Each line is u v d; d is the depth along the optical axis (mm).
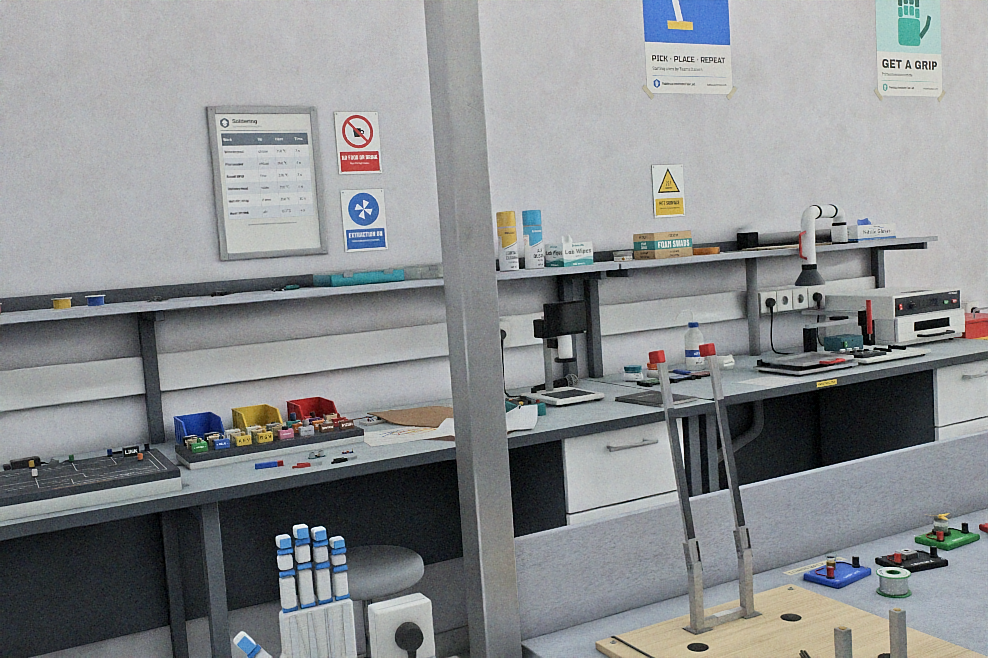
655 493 2909
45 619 2775
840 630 1236
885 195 4338
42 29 2742
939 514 1868
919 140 4425
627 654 1429
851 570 1707
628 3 3657
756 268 3886
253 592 3050
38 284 2766
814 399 4135
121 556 2863
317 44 3111
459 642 3432
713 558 1706
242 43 3001
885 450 3777
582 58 3573
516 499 3034
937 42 4450
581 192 3596
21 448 2763
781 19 4011
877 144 4301
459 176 1394
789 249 3682
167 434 2948
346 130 3164
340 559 1152
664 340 3803
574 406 3031
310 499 3123
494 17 3399
